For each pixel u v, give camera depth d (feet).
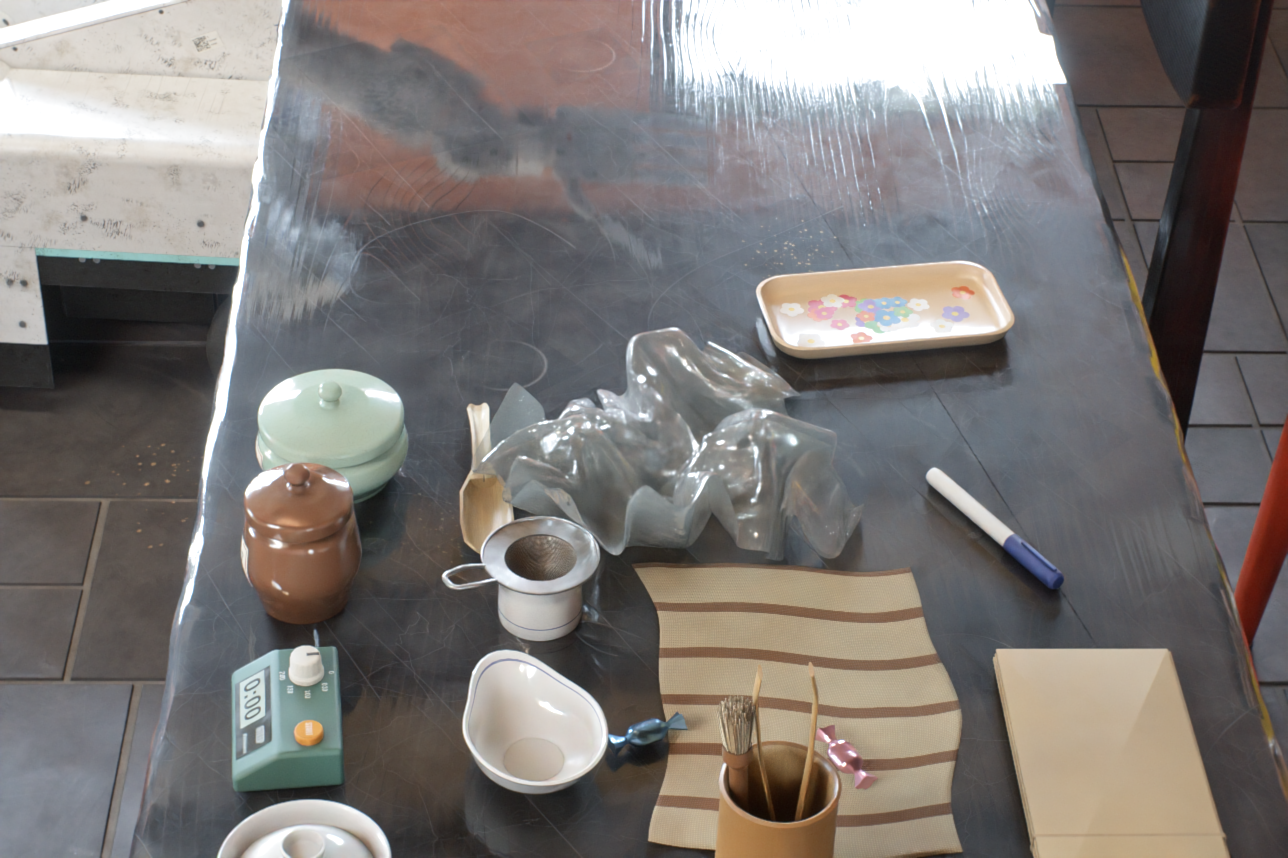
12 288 9.510
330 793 5.014
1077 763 5.077
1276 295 10.822
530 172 6.846
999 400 6.102
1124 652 5.340
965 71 7.350
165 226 9.314
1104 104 12.045
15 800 8.292
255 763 4.959
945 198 6.807
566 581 5.294
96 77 9.502
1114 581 5.591
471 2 7.586
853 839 4.956
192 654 5.316
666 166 6.891
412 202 6.711
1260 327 10.632
